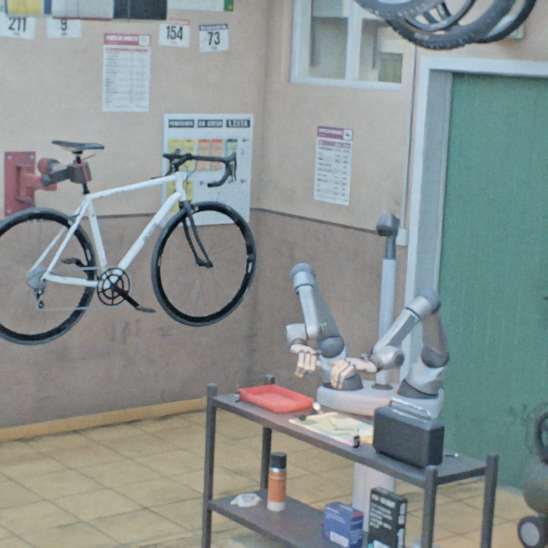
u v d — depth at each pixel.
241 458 7.127
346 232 7.461
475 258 6.933
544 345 6.617
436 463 4.193
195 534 6.002
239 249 8.023
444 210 7.081
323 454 7.264
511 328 6.776
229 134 7.815
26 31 6.927
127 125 7.399
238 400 4.889
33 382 7.299
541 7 6.281
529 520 5.966
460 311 7.043
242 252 8.041
